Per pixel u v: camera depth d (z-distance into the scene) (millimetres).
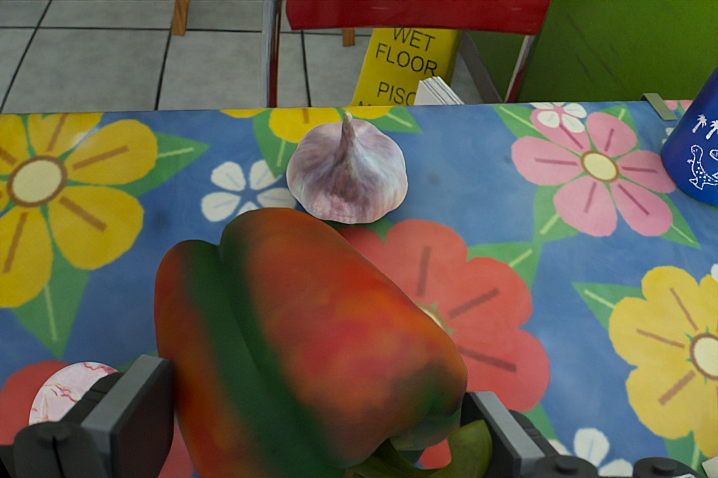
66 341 96
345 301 93
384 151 213
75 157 140
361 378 82
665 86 952
